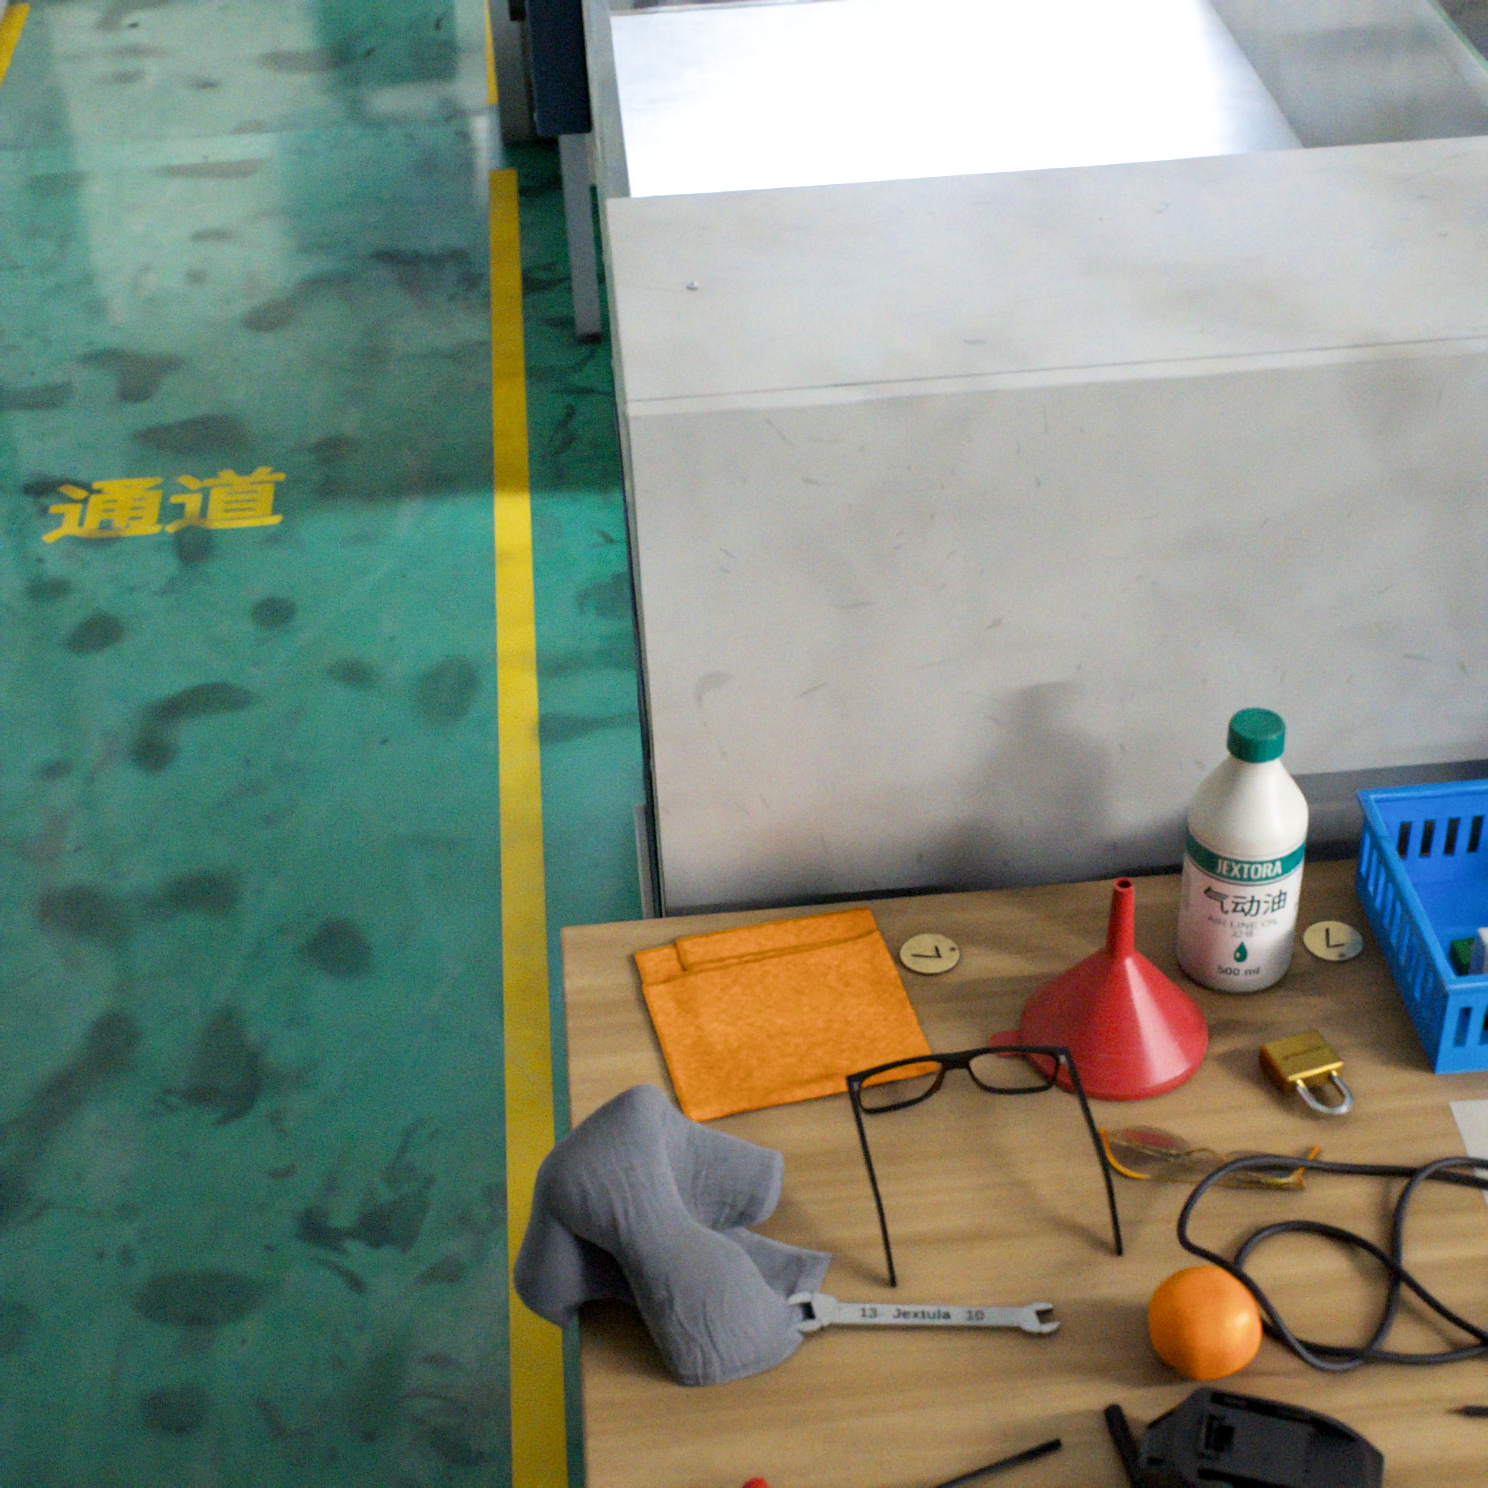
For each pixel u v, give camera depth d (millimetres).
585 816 3086
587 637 3390
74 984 2878
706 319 1573
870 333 1551
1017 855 1711
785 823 1676
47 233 4437
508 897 2970
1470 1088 1537
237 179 4586
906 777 1662
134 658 3390
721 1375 1378
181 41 5124
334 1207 2594
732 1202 1438
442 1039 2785
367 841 3063
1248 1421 1296
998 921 1673
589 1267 1405
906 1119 1533
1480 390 1520
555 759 3179
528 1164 2631
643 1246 1370
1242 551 1576
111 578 3548
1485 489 1564
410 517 3647
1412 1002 1579
